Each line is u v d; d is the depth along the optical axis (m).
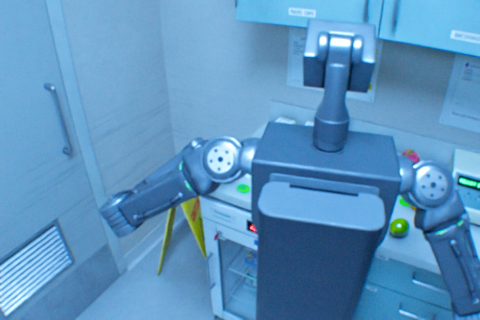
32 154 1.335
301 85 1.581
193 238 2.321
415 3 0.906
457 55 1.190
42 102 1.315
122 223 0.821
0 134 1.190
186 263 2.138
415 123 1.404
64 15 1.296
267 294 0.643
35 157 1.352
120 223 0.820
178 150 2.209
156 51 1.831
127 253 2.061
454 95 1.263
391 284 1.106
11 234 1.327
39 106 1.308
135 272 2.070
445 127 1.345
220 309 1.671
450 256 0.641
